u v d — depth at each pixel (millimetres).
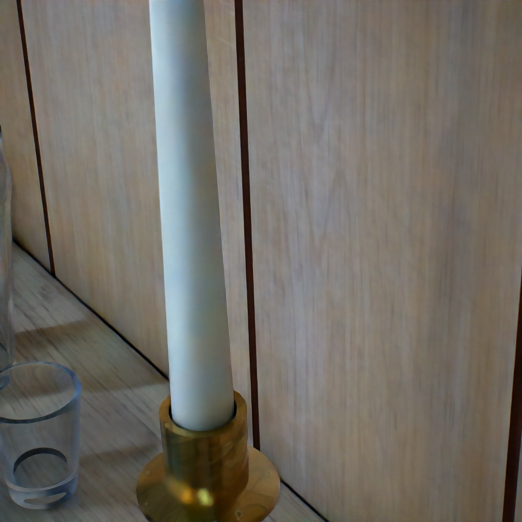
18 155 852
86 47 718
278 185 598
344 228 564
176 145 411
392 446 587
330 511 654
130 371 770
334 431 626
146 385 758
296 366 636
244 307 661
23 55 794
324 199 570
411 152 509
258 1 564
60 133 784
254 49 579
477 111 470
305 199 583
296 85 560
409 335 549
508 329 494
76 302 835
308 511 664
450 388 537
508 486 527
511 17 441
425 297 531
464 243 500
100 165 751
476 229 491
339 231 568
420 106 496
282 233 608
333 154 554
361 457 613
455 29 466
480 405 524
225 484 472
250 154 610
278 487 485
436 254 516
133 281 764
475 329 511
